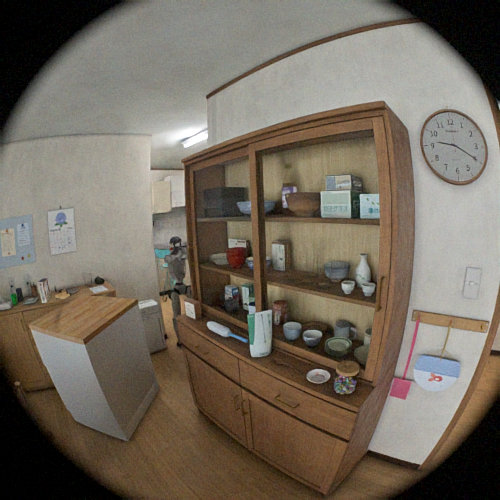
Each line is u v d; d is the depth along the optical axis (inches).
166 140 119.52
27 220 69.20
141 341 73.54
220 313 60.45
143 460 44.73
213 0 26.69
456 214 30.91
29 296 70.32
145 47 38.20
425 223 35.37
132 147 100.24
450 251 32.50
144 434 55.40
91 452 41.27
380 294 29.50
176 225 215.46
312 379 35.85
